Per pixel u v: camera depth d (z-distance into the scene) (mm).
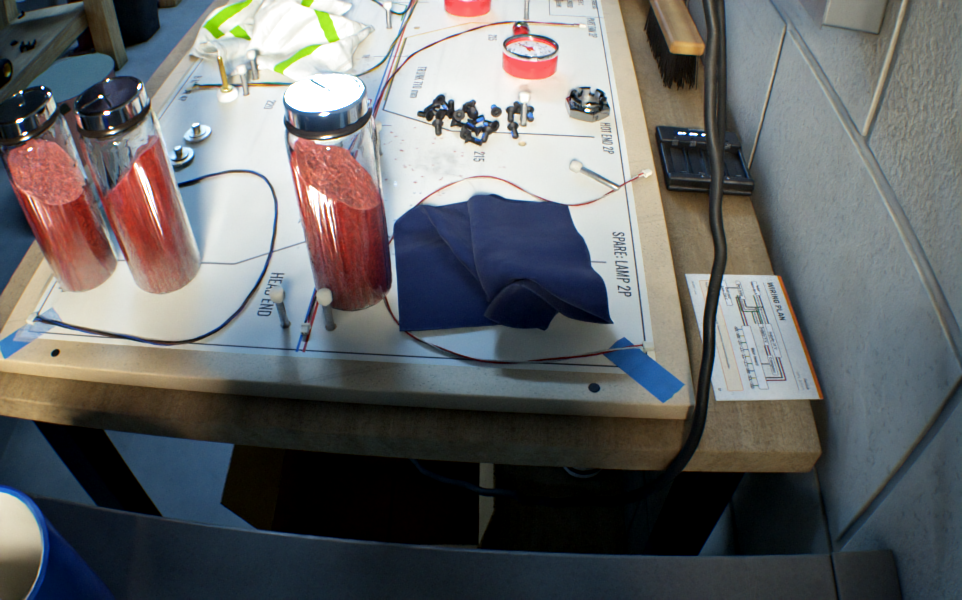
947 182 352
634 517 1288
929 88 366
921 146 381
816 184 546
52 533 300
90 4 2439
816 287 543
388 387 499
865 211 459
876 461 424
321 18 827
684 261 610
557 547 1076
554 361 513
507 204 608
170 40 2826
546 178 658
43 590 276
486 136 694
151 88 830
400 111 738
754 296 581
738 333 554
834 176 511
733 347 544
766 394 513
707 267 605
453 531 1087
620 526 1098
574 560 389
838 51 494
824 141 529
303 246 597
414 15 903
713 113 442
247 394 513
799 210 583
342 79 450
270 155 688
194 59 840
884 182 437
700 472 559
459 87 771
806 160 567
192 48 845
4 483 1393
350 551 392
